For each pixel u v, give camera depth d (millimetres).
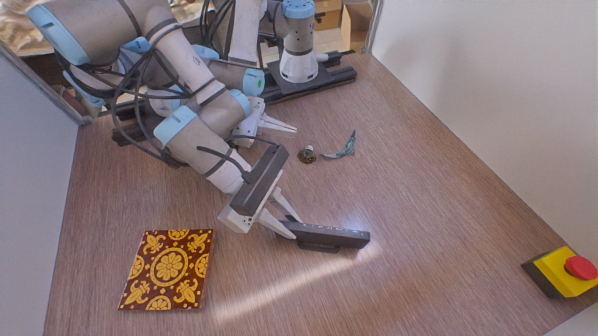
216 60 501
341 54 939
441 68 666
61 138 649
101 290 479
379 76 852
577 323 410
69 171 638
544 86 466
